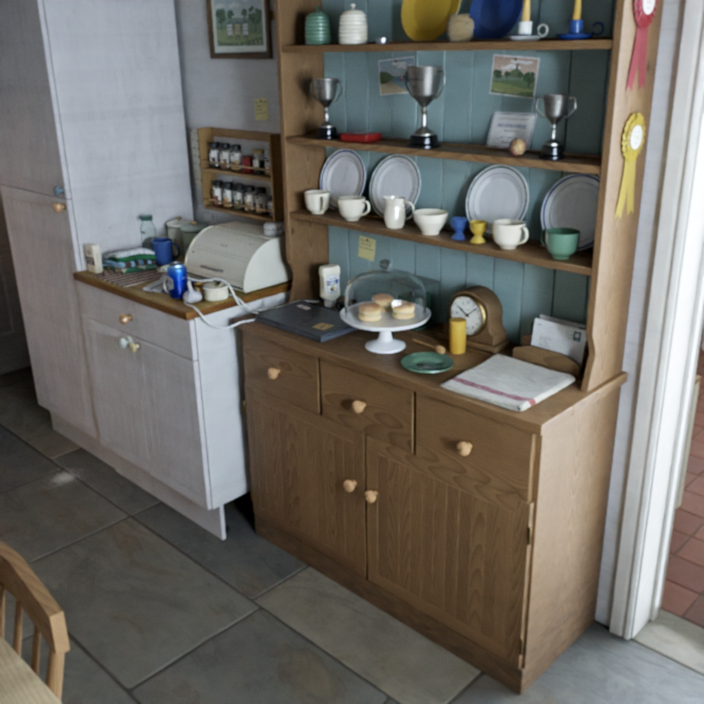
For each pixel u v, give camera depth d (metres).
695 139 1.904
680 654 2.380
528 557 2.082
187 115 3.308
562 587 2.271
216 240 2.935
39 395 3.740
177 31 3.202
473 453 2.107
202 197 3.395
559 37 1.895
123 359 3.025
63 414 3.600
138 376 2.976
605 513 2.371
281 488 2.789
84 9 2.889
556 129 2.139
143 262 3.100
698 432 3.714
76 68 2.920
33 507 3.214
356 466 2.464
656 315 2.088
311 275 2.868
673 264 2.017
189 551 2.914
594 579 2.435
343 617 2.562
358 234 2.769
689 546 2.882
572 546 2.253
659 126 1.968
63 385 3.513
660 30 1.905
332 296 2.775
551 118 1.979
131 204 3.214
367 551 2.543
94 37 2.940
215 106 3.163
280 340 2.537
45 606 1.285
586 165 1.913
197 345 2.668
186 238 3.200
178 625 2.542
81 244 3.099
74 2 2.857
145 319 2.823
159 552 2.911
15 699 1.267
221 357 2.755
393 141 2.439
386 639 2.464
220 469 2.877
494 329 2.361
